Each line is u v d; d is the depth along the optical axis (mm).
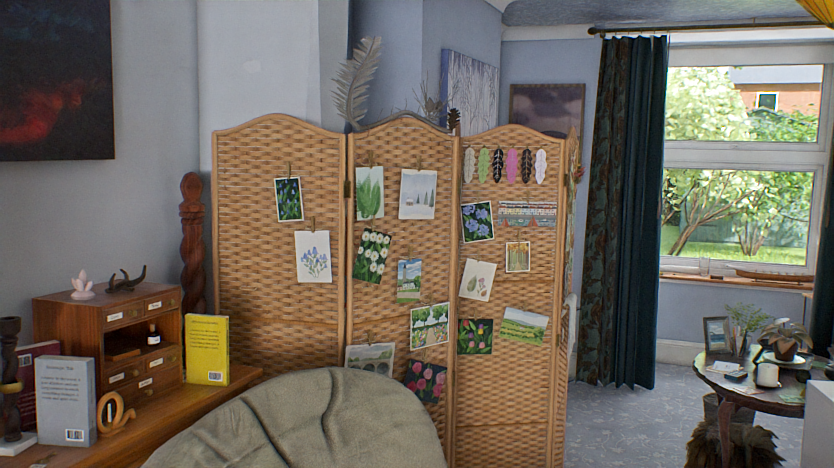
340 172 2075
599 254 5282
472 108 3764
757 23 4825
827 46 5394
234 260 2210
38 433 1512
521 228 2857
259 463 1660
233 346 2241
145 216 2089
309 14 2114
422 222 2277
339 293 2119
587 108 5366
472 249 2827
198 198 2148
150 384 1759
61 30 1741
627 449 4311
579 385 5425
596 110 5239
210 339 1872
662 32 5134
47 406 1502
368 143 2119
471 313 2859
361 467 1855
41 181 1753
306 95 2146
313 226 2103
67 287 1846
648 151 5223
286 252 2161
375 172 2123
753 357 3994
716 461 3719
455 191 2343
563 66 5393
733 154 5812
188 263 2150
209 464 1559
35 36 1676
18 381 1505
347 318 2132
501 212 2815
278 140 2127
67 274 1843
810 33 5026
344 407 1852
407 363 2303
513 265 2852
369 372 1912
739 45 5605
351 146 2069
